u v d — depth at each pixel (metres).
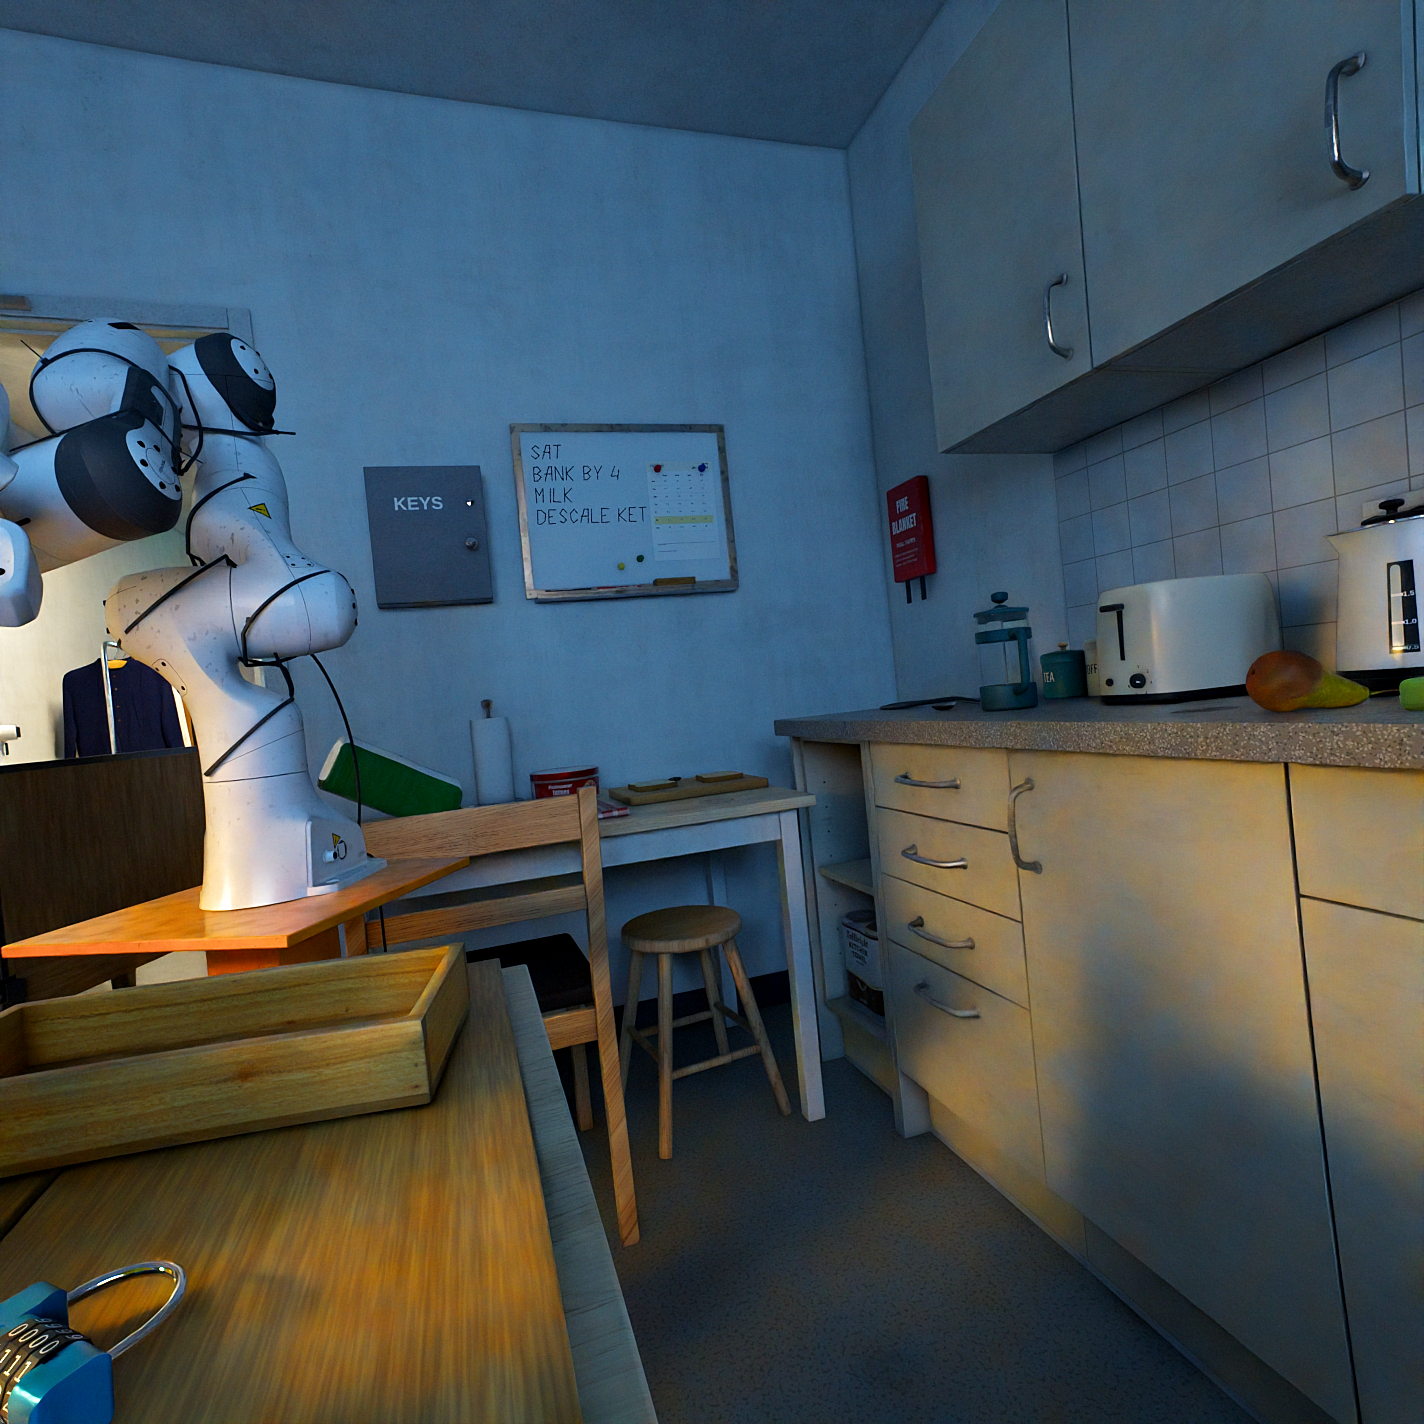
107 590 4.964
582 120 2.347
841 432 2.588
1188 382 1.454
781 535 2.520
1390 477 1.219
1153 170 1.199
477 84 2.193
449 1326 0.291
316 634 0.932
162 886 1.997
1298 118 1.009
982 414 1.611
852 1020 1.931
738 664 2.470
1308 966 0.837
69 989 1.732
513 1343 0.281
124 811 1.905
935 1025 1.538
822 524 2.563
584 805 1.423
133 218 2.005
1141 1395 1.077
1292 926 0.848
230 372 0.986
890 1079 1.869
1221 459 1.467
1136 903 1.042
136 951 0.777
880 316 2.507
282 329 2.099
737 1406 1.110
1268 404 1.379
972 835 1.368
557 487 2.301
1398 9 0.910
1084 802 1.113
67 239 1.963
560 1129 0.448
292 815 0.910
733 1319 1.259
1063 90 1.346
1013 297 1.496
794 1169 1.629
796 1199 1.533
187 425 1.002
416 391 2.197
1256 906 0.884
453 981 0.547
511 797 2.129
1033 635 1.992
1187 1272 1.029
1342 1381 0.859
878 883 1.701
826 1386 1.127
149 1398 0.277
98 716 4.099
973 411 1.637
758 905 2.479
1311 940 0.831
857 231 2.587
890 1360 1.159
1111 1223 1.145
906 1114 1.699
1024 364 1.486
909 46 2.216
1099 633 1.333
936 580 2.362
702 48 2.147
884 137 2.396
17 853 1.637
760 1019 1.857
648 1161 1.708
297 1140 0.434
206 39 1.995
